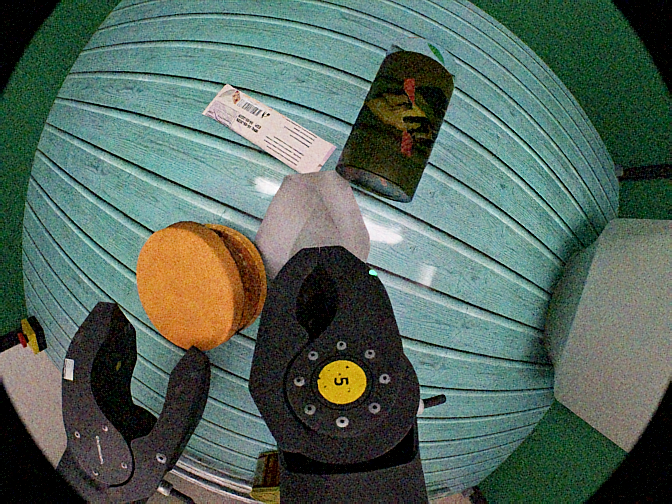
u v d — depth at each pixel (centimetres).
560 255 25.9
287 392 6.9
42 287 17.8
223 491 21.0
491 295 24.6
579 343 15.0
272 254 21.7
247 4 19.1
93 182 19.0
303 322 11.9
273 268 22.0
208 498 24.6
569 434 19.0
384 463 7.2
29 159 13.9
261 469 20.0
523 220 24.5
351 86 21.5
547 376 28.4
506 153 23.6
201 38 19.1
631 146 18.2
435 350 24.4
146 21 17.0
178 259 13.3
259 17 19.6
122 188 19.8
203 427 22.7
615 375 7.6
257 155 21.2
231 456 23.4
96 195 19.2
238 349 22.4
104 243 19.9
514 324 25.6
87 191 18.9
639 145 15.3
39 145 15.4
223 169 21.0
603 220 27.6
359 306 10.1
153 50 18.2
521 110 23.5
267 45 20.2
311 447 5.9
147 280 13.4
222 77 20.1
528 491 15.8
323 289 14.7
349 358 8.0
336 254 14.5
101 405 5.2
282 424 5.8
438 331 24.2
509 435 29.3
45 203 17.3
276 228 21.0
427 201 23.0
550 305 26.0
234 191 21.3
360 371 7.5
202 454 23.0
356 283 11.5
